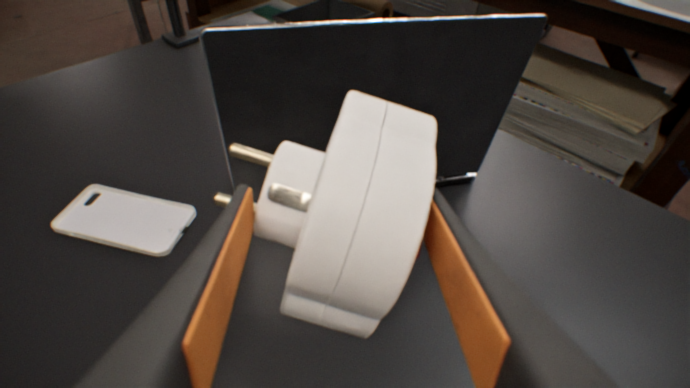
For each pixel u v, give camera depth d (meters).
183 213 0.527
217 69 0.369
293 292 0.129
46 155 0.596
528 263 0.506
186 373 0.072
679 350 0.433
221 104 0.398
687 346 0.437
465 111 0.492
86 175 0.571
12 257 0.465
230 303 0.102
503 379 0.076
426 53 0.414
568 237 0.542
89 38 2.598
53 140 0.621
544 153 0.676
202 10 2.069
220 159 0.613
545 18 0.418
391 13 2.089
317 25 0.362
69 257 0.471
